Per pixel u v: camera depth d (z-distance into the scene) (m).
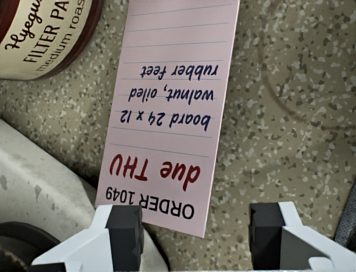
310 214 0.217
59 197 0.250
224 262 0.243
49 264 0.105
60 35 0.253
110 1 0.269
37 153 0.286
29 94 0.309
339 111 0.207
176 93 0.227
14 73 0.263
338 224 0.211
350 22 0.202
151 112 0.235
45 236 0.249
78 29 0.261
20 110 0.314
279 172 0.224
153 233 0.265
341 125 0.207
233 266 0.240
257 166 0.229
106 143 0.253
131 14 0.256
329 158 0.211
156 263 0.246
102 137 0.279
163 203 0.221
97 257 0.132
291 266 0.133
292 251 0.131
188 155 0.217
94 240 0.130
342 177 0.209
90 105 0.282
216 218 0.243
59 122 0.297
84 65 0.282
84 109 0.285
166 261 0.262
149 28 0.246
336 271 0.100
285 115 0.220
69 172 0.279
